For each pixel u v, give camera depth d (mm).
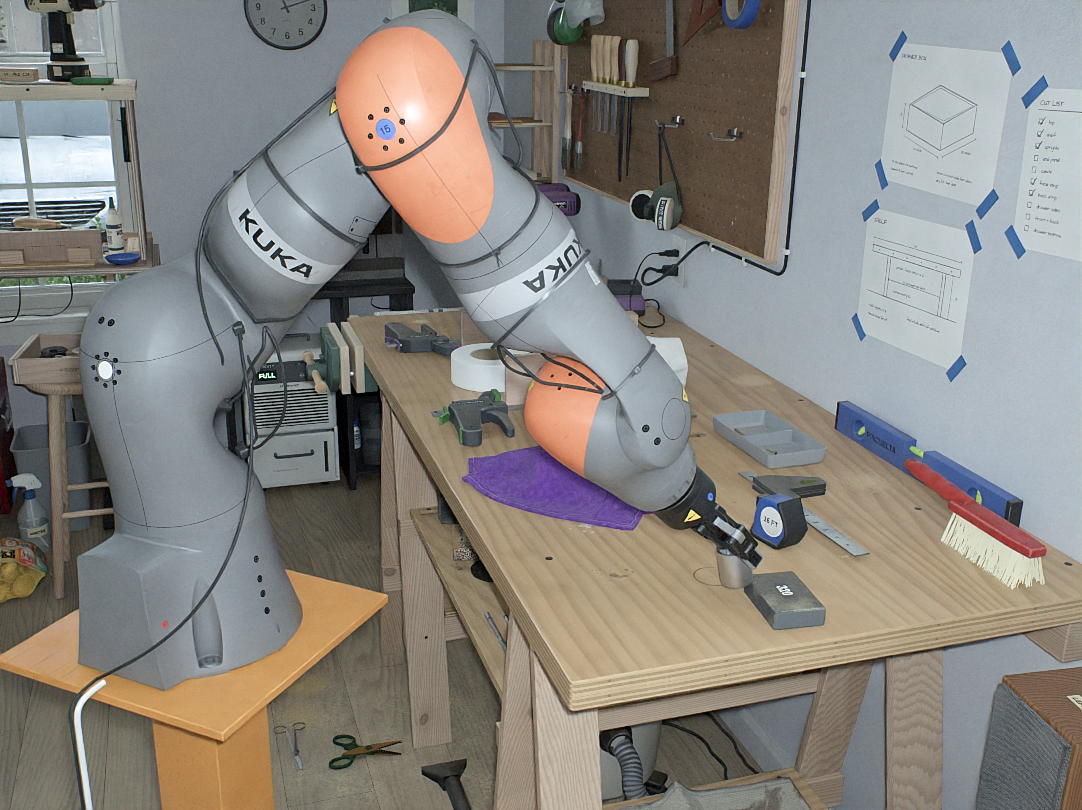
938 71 1717
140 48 3527
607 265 3115
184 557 1255
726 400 2140
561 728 1523
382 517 2647
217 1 3551
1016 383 1616
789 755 2358
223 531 1272
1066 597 1431
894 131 1834
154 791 2356
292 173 1090
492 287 1089
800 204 2130
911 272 1824
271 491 3823
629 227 2941
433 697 2501
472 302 1115
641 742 2246
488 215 1039
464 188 1013
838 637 1331
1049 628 1537
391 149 982
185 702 1230
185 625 1263
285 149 1107
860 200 1944
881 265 1900
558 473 1683
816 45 2032
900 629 1355
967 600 1420
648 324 2652
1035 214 1550
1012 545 1453
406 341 2390
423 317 2680
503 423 1936
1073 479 1527
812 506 1684
